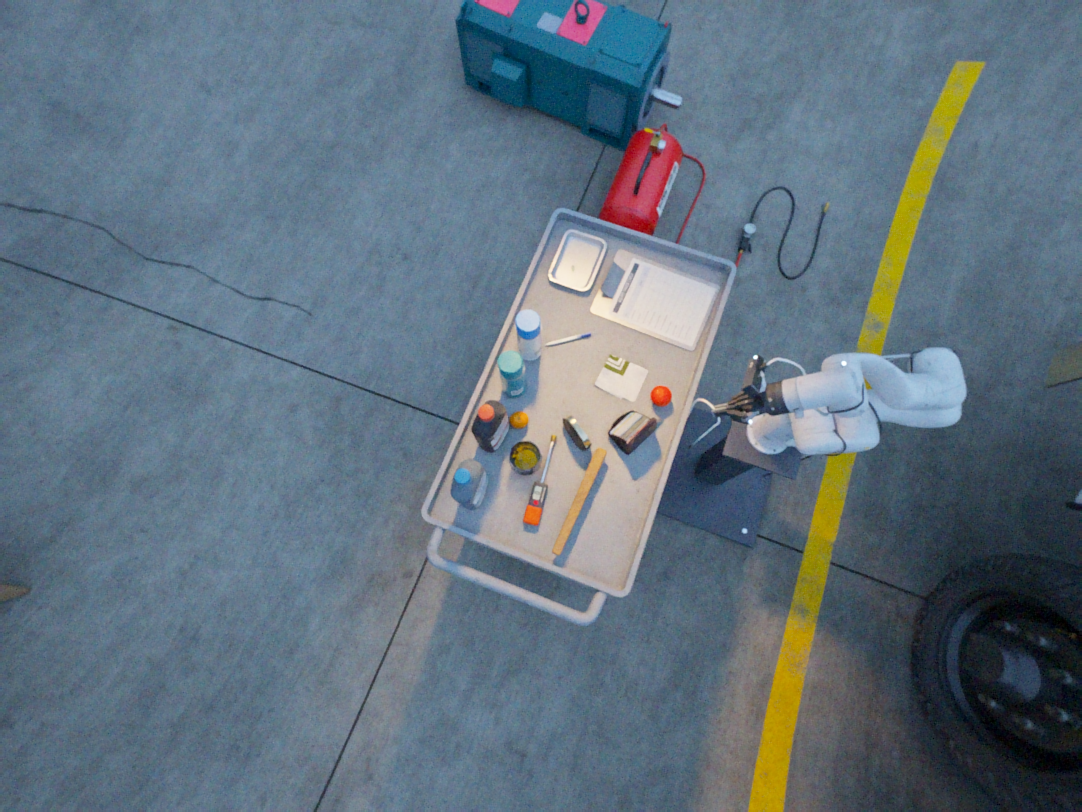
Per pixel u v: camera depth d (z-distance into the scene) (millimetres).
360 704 2077
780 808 1993
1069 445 2342
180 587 2194
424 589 2186
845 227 2628
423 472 2314
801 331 2485
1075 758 1691
